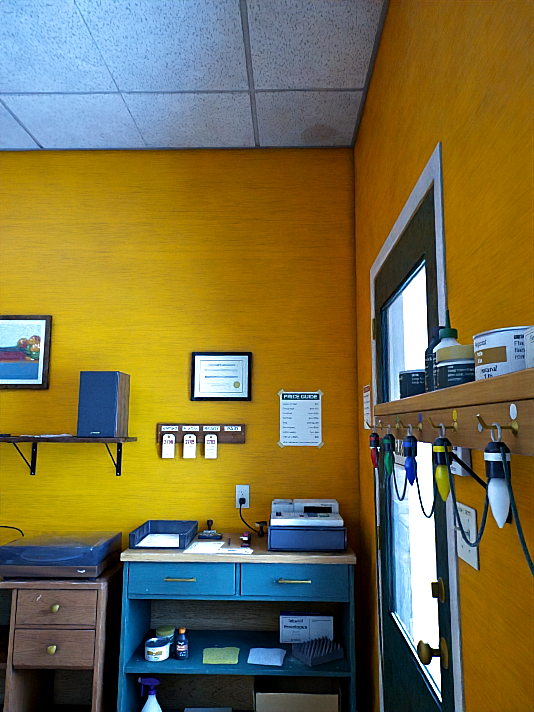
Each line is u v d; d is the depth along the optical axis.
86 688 2.595
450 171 1.210
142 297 2.864
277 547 2.268
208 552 2.257
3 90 2.473
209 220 2.911
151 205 2.933
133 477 2.736
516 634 0.865
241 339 2.815
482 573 1.011
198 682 2.580
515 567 0.867
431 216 1.366
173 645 2.423
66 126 2.762
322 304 2.827
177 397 2.785
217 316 2.837
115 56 2.239
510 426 0.397
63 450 2.767
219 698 2.567
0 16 2.033
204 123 2.724
